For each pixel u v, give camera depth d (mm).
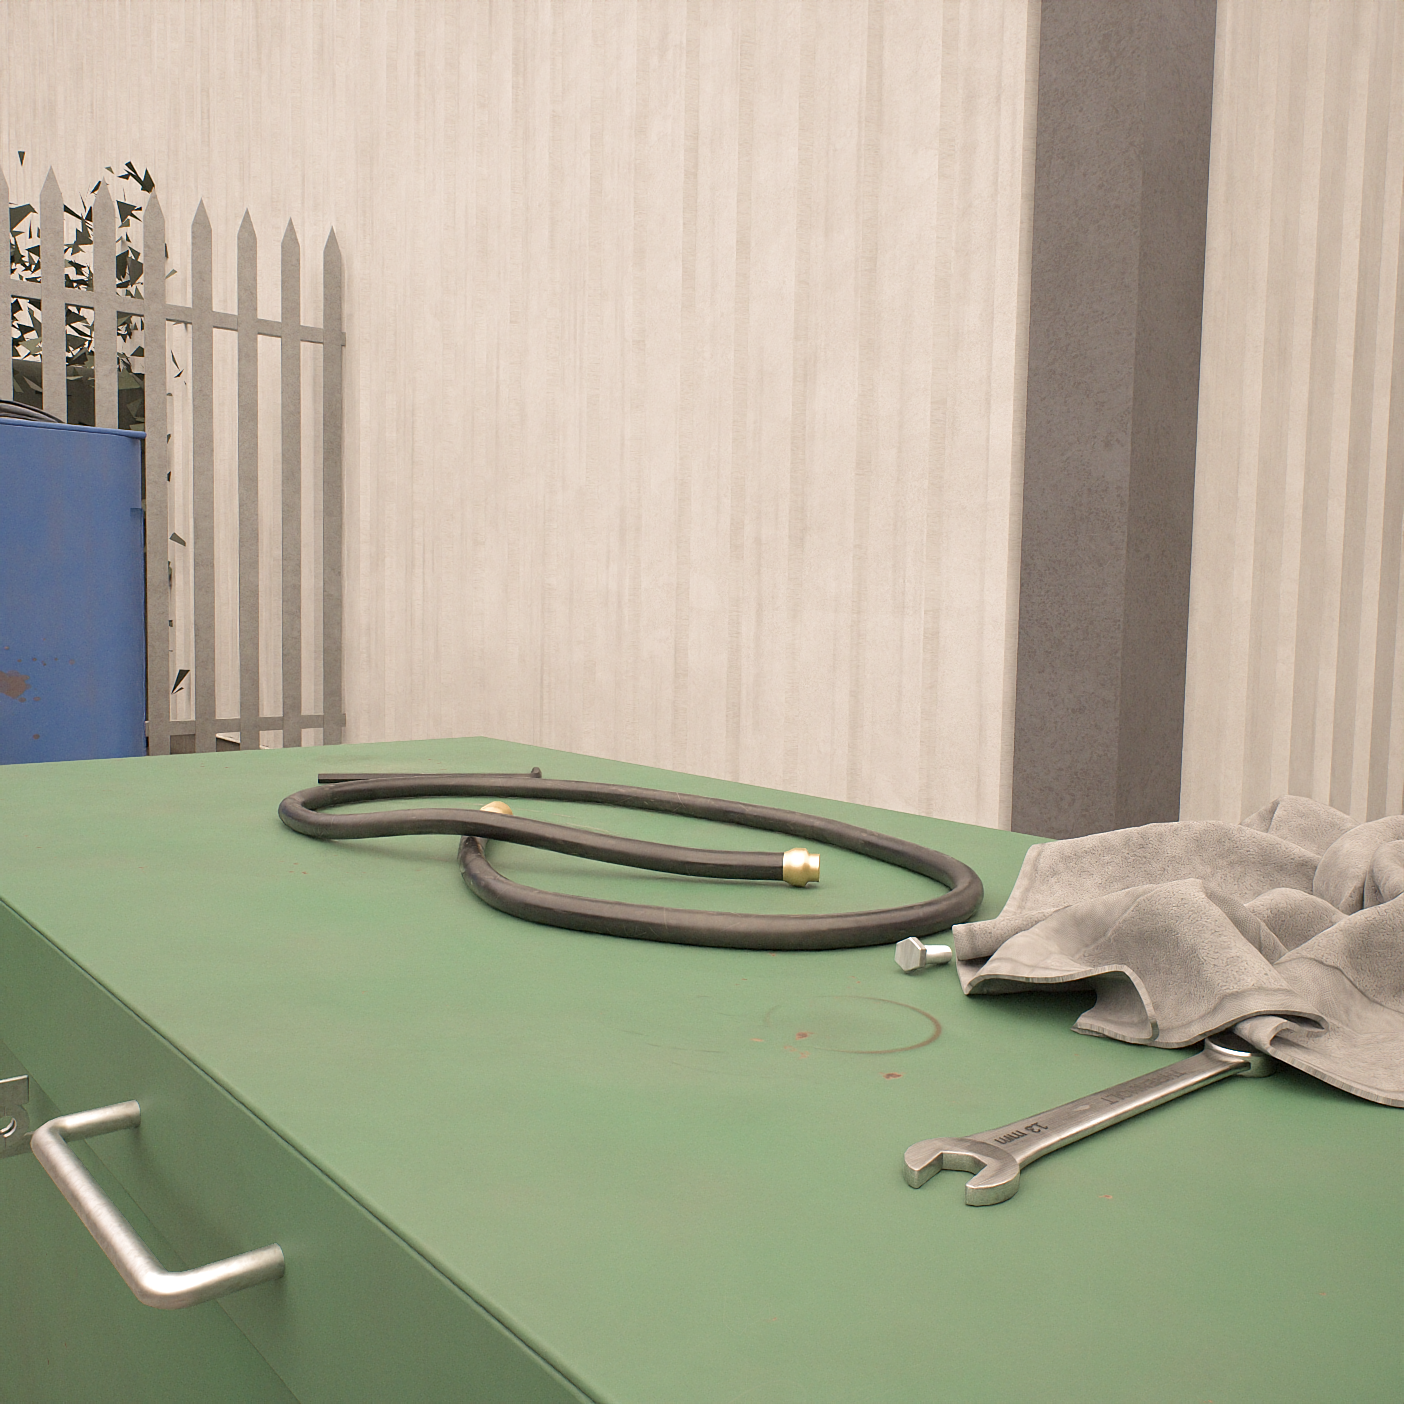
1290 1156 375
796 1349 273
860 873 758
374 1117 390
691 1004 505
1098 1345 277
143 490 6323
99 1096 532
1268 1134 390
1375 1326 286
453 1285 304
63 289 4047
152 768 1151
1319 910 520
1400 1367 271
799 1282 300
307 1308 370
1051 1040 471
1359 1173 364
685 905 670
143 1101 486
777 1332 279
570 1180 350
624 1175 354
